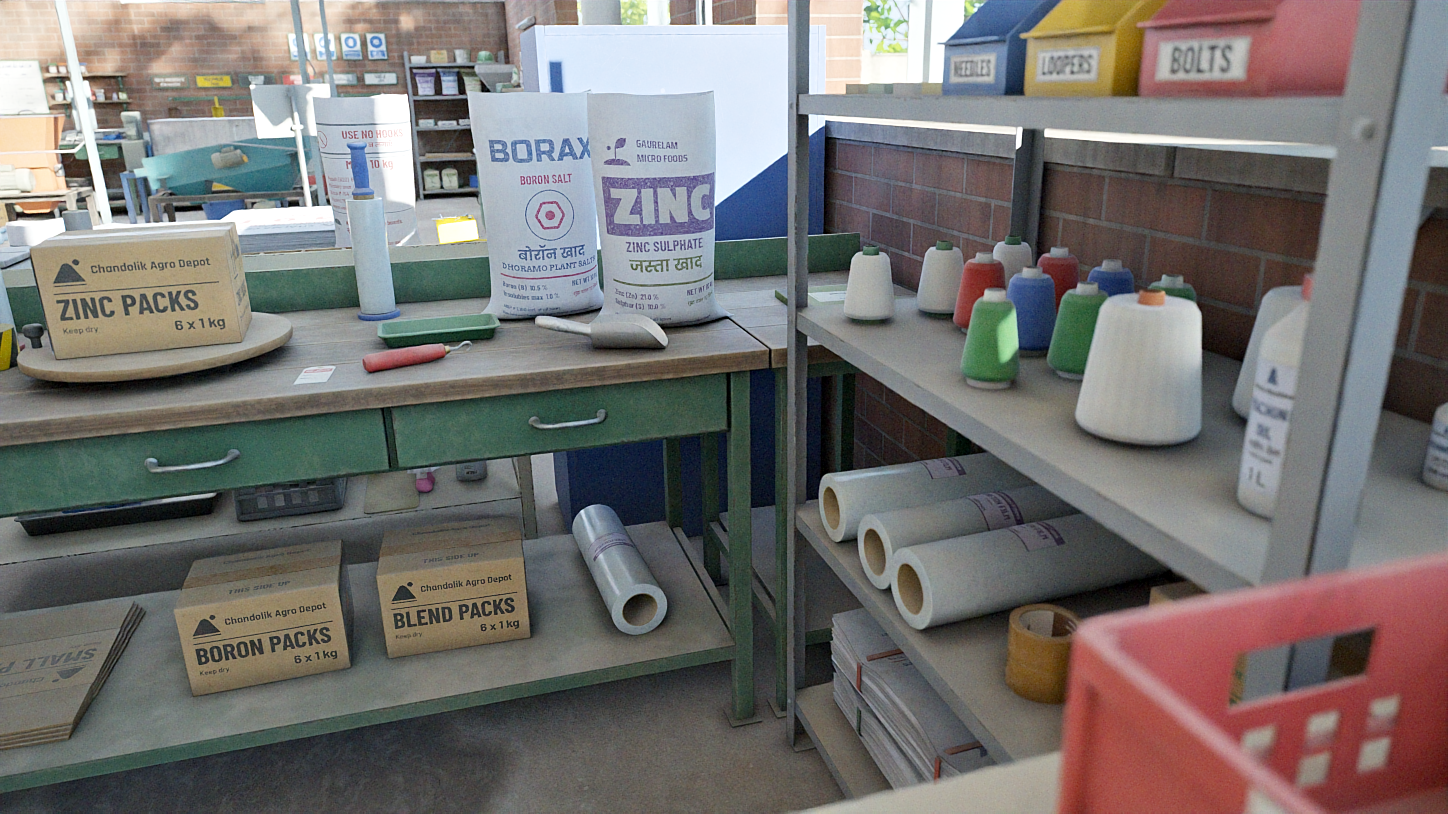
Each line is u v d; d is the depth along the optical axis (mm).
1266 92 774
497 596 2082
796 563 1977
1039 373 1379
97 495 1638
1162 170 1532
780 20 4015
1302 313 872
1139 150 1577
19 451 1585
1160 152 1532
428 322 2045
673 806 1909
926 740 1627
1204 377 1347
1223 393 1278
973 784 621
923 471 1775
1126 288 1473
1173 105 829
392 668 2030
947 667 1388
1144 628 488
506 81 11067
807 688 2071
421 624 2057
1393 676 555
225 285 1773
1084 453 1083
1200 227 1488
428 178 12452
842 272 2619
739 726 2142
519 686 1974
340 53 12081
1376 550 851
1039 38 1047
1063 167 1795
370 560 2933
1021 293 1441
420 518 3214
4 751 1795
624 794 1944
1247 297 1415
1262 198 1371
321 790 1972
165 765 2054
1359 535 879
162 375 1673
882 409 2673
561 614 2225
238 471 1692
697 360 1845
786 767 2012
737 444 1954
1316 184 1267
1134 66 947
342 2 11925
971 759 1564
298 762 2055
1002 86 1123
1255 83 782
